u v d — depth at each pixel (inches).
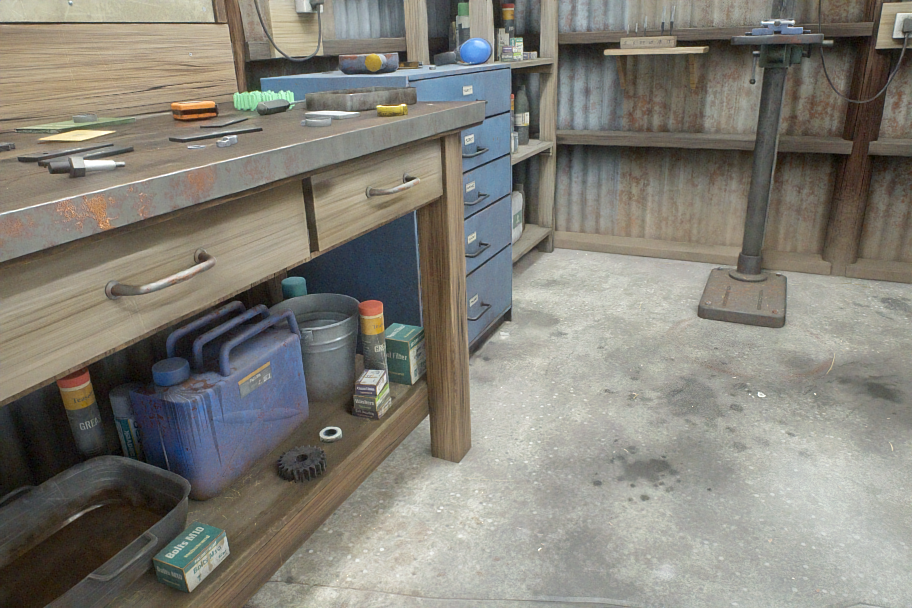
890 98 105.10
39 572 42.03
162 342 71.64
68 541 44.69
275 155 33.93
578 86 125.39
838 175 108.34
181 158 32.21
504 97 85.29
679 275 115.31
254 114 52.71
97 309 28.03
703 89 116.38
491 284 89.71
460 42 95.99
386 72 70.62
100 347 28.40
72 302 26.95
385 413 59.31
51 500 45.58
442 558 54.12
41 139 40.21
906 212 109.28
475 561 53.68
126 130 45.42
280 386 53.76
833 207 110.07
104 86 53.74
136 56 56.01
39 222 23.37
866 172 105.67
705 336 91.81
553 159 123.20
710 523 56.76
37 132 46.27
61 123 48.97
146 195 27.26
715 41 112.73
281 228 37.97
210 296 33.75
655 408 74.64
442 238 57.84
